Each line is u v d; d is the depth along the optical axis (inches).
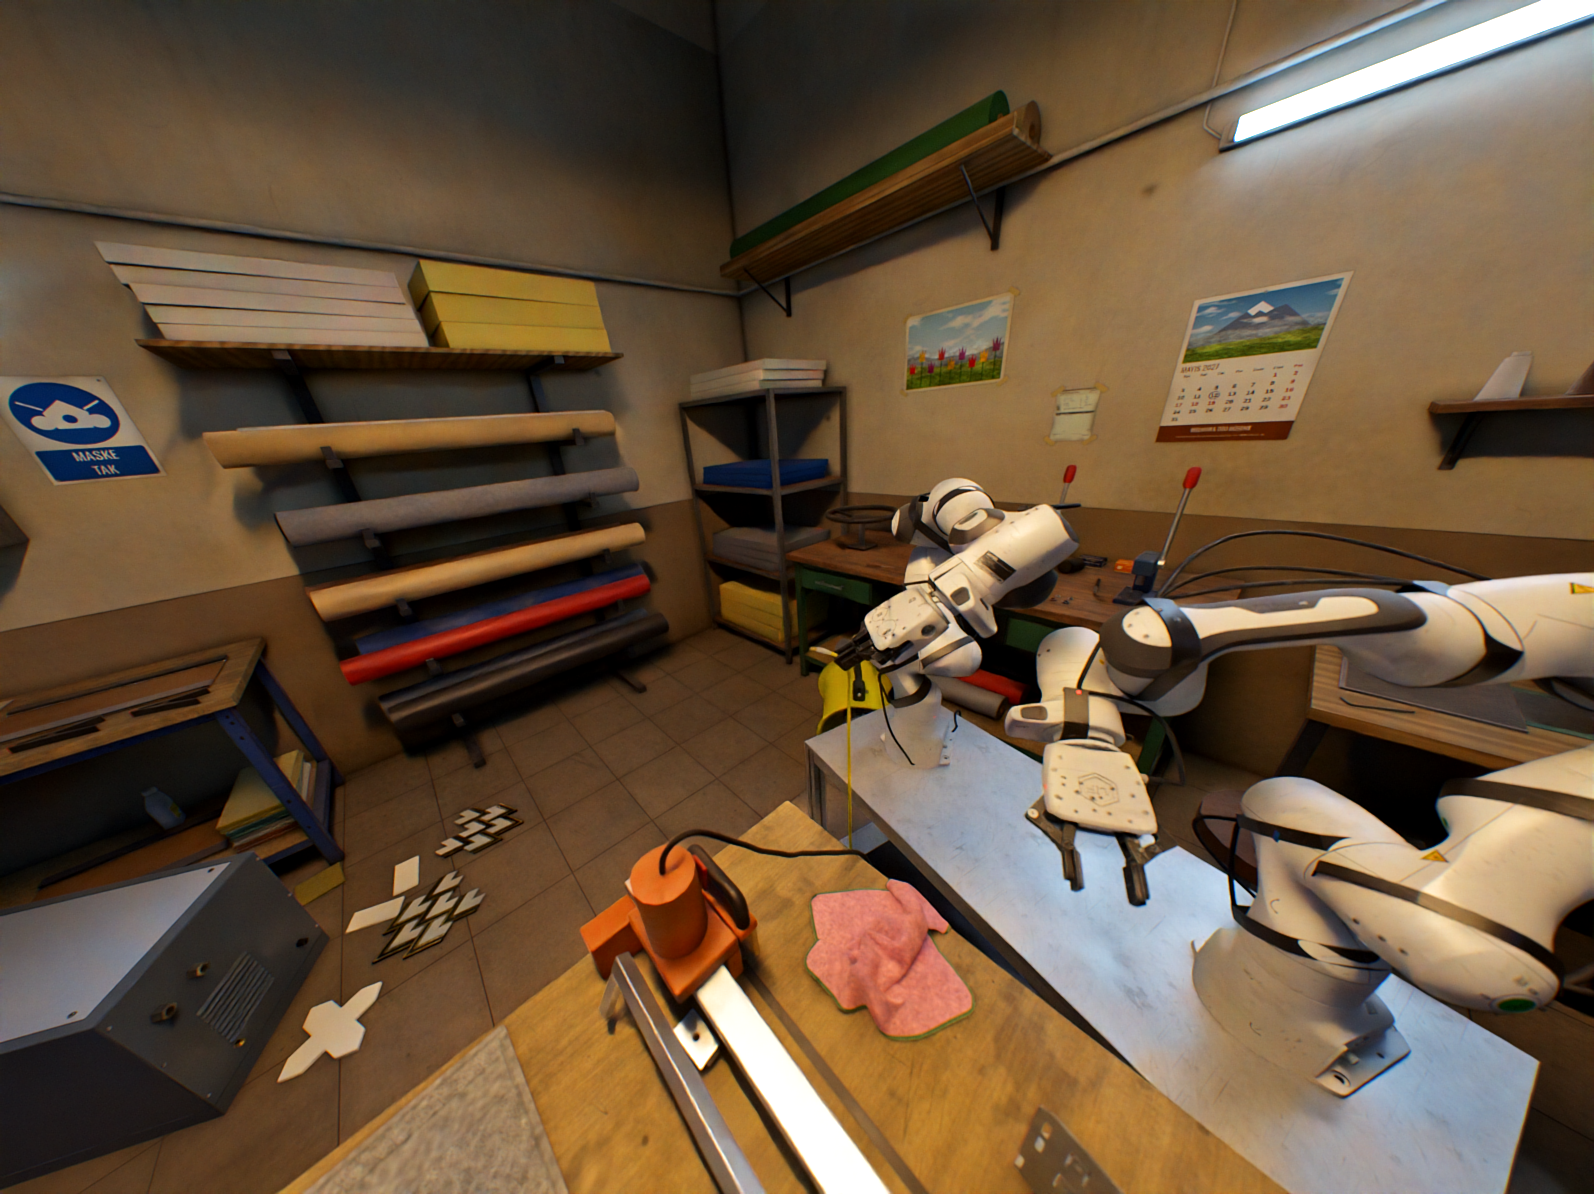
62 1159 40.19
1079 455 73.26
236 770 77.59
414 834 73.07
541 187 82.87
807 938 24.41
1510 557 48.05
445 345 70.07
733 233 109.20
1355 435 52.67
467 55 72.20
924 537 40.29
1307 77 47.09
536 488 82.26
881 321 89.87
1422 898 17.32
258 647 71.07
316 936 56.39
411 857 68.96
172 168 57.95
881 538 101.03
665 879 19.03
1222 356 58.10
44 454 57.55
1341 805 21.14
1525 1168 34.32
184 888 46.93
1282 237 51.65
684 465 117.82
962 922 45.31
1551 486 45.04
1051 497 78.38
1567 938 43.04
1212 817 26.87
